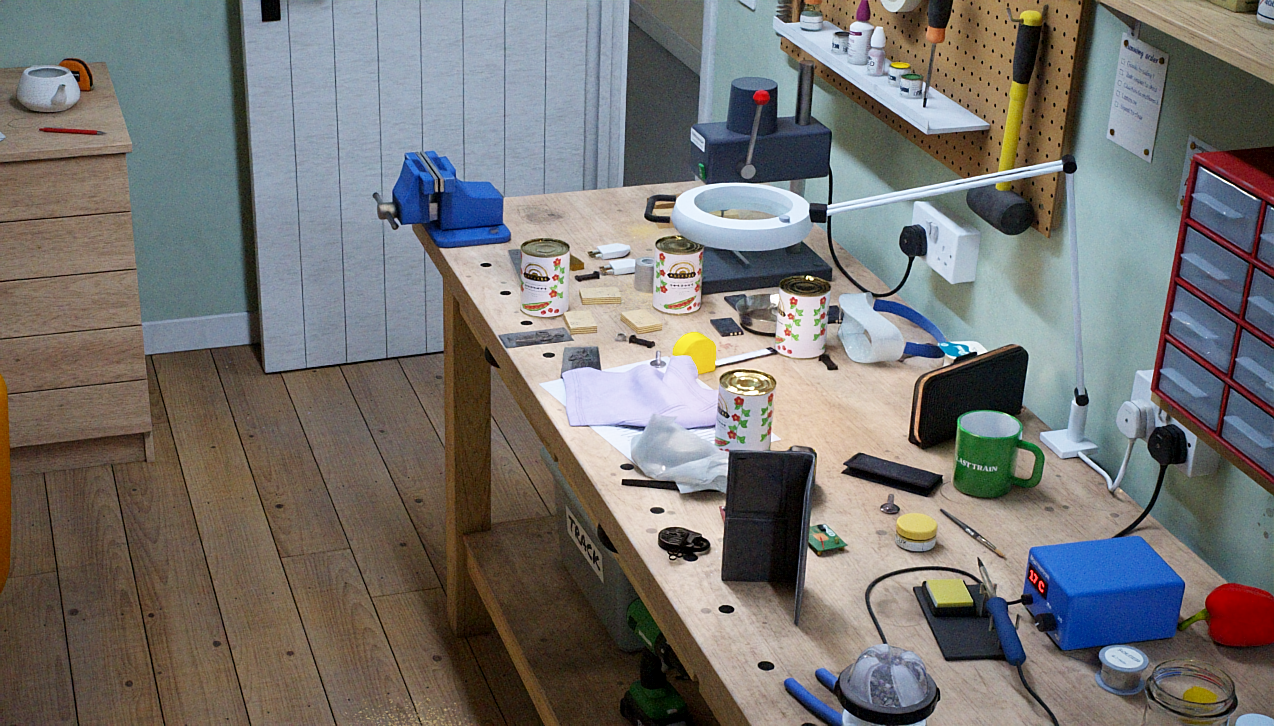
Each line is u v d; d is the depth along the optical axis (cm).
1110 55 248.6
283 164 450.6
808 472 221.7
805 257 314.6
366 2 439.4
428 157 326.3
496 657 366.5
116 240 405.0
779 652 215.6
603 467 253.8
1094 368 261.6
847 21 317.6
